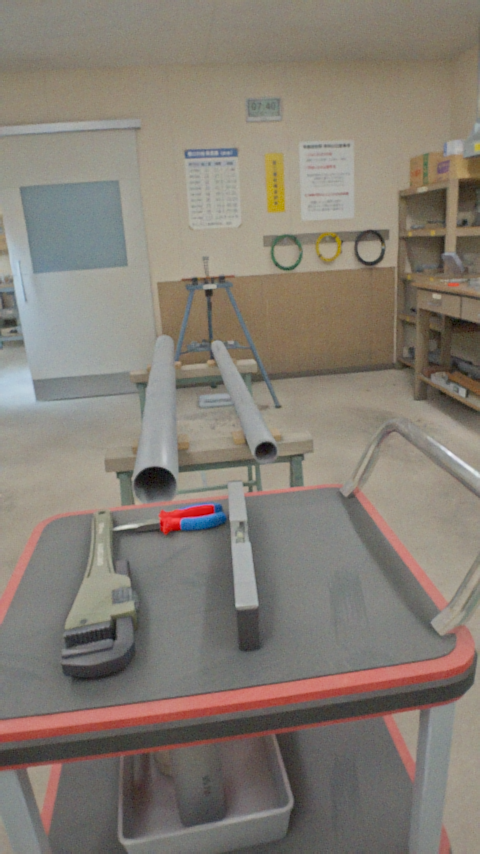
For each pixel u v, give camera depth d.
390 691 0.492
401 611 0.576
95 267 4.365
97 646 0.511
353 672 0.501
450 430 3.382
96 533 0.741
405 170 4.464
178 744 0.482
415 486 2.670
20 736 0.458
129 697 0.485
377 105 4.283
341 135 4.320
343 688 0.486
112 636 0.543
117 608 0.563
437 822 0.569
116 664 0.501
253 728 0.482
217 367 2.253
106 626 0.538
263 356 4.790
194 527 0.764
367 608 0.584
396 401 4.031
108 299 4.441
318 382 4.690
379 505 2.507
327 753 0.751
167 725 0.471
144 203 4.294
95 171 4.136
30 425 4.011
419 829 0.572
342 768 0.727
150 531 0.773
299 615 0.581
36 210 4.179
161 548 0.728
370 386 4.469
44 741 0.460
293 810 0.675
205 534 0.756
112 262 4.370
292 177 4.373
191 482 2.878
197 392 4.615
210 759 0.619
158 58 3.861
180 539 0.747
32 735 0.460
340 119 4.282
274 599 0.610
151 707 0.476
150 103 4.079
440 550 2.120
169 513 0.787
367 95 4.251
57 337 4.481
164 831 0.654
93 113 4.050
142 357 4.621
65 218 4.224
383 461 2.988
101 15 3.056
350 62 4.161
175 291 4.525
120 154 4.122
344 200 4.476
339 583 0.630
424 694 0.496
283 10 3.159
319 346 4.826
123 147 4.109
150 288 4.457
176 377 2.240
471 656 0.509
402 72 4.228
